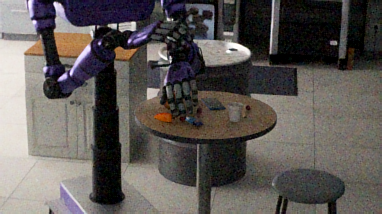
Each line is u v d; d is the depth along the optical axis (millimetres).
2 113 6775
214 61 5361
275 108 7031
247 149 6147
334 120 6778
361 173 5761
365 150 6169
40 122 5850
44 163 5818
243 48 5620
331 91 7506
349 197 5388
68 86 3972
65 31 8793
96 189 4610
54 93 4014
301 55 8635
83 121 5794
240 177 5633
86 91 5715
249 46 8927
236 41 8239
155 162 5881
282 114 6892
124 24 8817
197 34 8246
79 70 3882
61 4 4136
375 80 7862
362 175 5728
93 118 4492
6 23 8853
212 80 5251
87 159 5891
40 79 5737
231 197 5362
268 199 5343
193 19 8198
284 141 6314
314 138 6386
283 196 3715
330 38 7986
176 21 3669
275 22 8003
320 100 7257
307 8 7916
